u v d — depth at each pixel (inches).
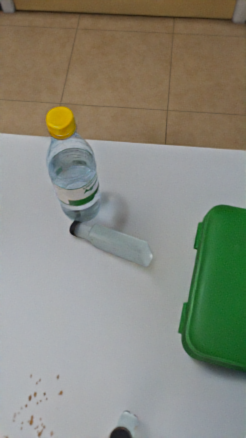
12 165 26.07
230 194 24.55
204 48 69.23
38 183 25.40
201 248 20.26
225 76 66.31
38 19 74.01
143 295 22.05
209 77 66.34
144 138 61.52
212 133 61.45
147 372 20.33
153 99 64.78
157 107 64.04
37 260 23.16
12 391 20.18
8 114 64.57
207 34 70.67
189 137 61.29
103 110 64.19
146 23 72.46
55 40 71.46
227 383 19.97
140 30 71.74
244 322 18.37
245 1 67.63
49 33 72.30
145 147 26.28
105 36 71.42
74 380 20.30
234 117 62.60
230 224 20.51
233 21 71.73
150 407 19.63
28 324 21.60
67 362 20.68
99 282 22.46
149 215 24.14
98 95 65.58
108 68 68.07
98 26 72.60
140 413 19.54
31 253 23.37
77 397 19.95
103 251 23.25
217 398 19.69
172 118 62.98
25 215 24.46
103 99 65.17
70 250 23.36
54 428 19.39
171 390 19.93
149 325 21.34
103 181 25.29
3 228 24.13
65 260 23.10
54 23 73.38
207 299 18.89
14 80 67.70
